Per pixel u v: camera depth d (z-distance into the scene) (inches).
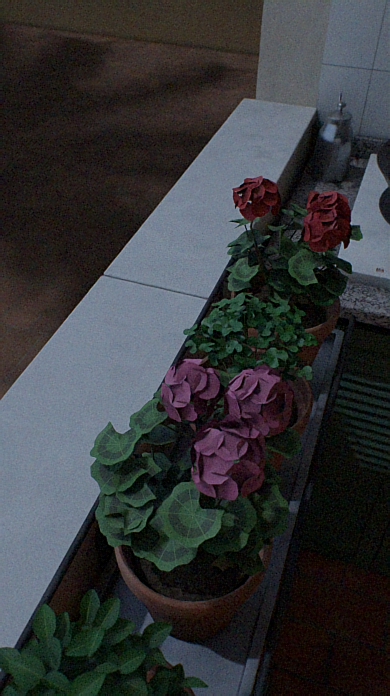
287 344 25.27
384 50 52.31
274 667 57.54
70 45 197.75
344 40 52.86
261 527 20.43
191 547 18.81
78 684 13.80
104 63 185.33
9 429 28.02
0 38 201.88
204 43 195.88
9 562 23.19
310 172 55.84
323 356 39.08
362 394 48.21
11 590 22.39
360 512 57.96
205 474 16.19
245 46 192.14
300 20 53.32
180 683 16.65
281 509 20.92
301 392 29.99
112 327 33.48
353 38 52.52
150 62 186.56
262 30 54.88
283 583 25.58
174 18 194.18
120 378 30.54
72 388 29.99
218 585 22.98
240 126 54.07
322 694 55.84
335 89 55.66
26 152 139.22
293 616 61.01
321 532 62.24
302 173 56.10
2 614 21.74
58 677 14.64
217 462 16.24
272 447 19.67
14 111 156.82
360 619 60.87
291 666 57.55
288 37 54.51
